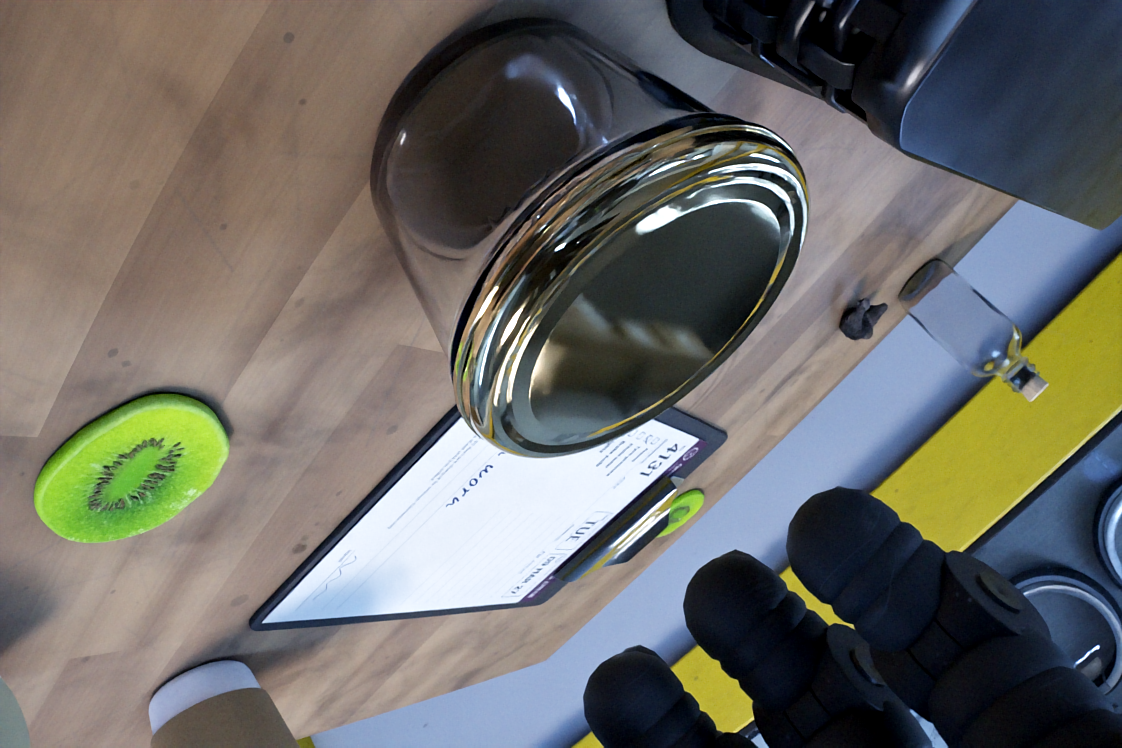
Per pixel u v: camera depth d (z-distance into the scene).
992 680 0.069
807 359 0.443
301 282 0.178
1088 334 0.509
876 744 0.081
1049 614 3.673
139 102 0.124
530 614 0.499
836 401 0.632
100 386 0.162
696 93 0.210
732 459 0.504
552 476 0.339
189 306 0.162
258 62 0.132
